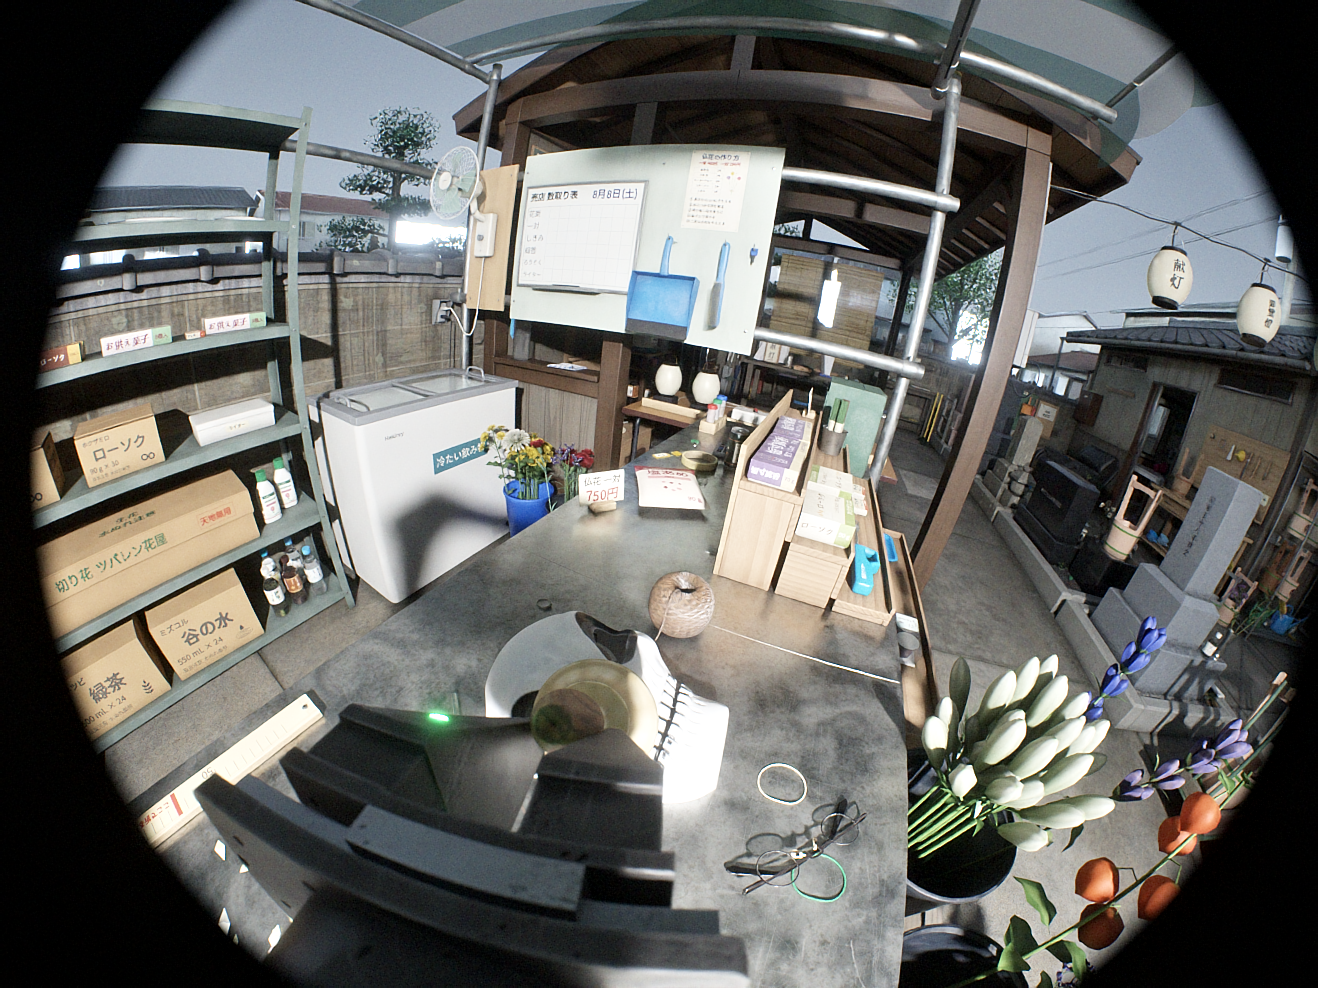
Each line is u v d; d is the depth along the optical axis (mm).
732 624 509
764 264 1242
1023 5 422
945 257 3113
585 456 1616
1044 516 2470
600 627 388
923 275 1123
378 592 1424
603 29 1020
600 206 1352
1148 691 1084
